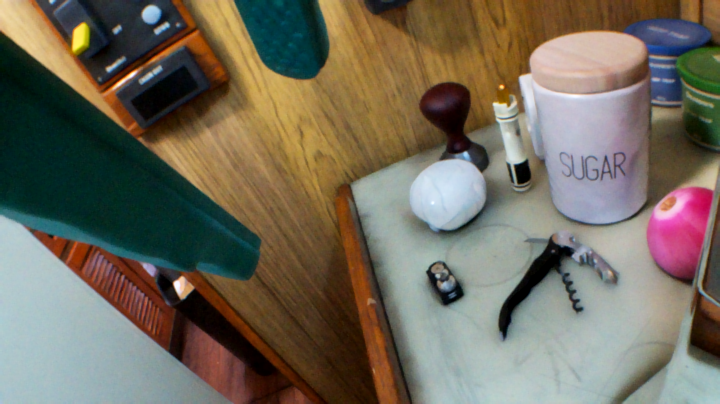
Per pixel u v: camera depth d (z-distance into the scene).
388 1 0.371
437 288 0.403
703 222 0.282
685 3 0.428
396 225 0.491
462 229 0.453
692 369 0.156
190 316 1.314
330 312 0.758
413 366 0.381
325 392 0.929
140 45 0.357
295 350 0.809
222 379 1.748
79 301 0.292
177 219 0.064
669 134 0.437
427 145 0.560
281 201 0.574
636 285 0.351
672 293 0.335
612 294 0.354
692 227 0.286
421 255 0.451
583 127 0.313
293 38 0.091
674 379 0.171
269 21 0.084
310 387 0.896
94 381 0.274
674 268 0.312
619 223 0.391
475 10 0.429
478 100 0.523
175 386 0.376
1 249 0.226
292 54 0.097
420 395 0.363
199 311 1.310
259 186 0.548
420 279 0.433
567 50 0.303
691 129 0.405
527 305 0.376
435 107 0.426
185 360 1.902
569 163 0.351
